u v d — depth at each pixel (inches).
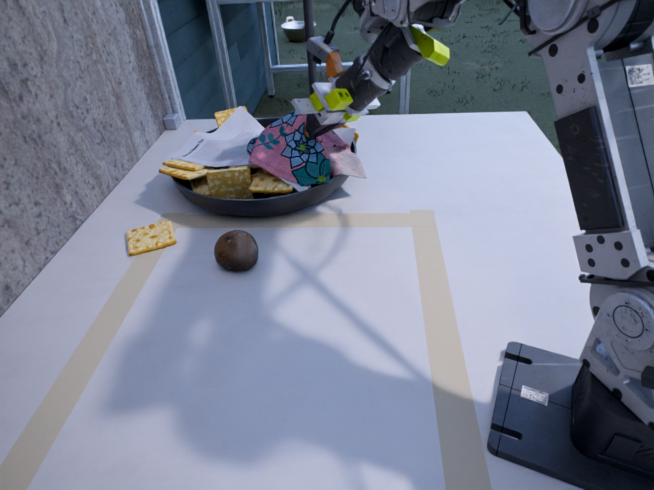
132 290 23.05
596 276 13.44
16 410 17.71
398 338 19.68
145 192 31.18
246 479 15.13
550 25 12.27
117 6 32.45
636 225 12.13
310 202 27.34
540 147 33.74
